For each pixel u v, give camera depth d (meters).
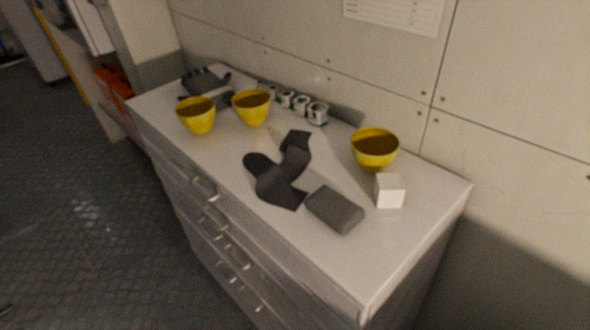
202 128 0.833
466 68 0.577
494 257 0.740
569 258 0.615
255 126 0.873
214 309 1.455
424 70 0.636
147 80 1.367
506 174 0.622
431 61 0.617
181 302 1.490
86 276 1.624
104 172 2.211
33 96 3.116
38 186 2.151
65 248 1.761
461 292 0.880
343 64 0.780
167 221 1.852
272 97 0.958
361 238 0.587
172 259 1.663
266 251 0.739
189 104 0.870
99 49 1.419
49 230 1.863
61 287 1.589
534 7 0.467
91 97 2.208
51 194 2.085
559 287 0.660
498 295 0.789
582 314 0.654
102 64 2.060
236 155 0.787
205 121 0.819
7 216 1.968
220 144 0.824
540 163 0.567
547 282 0.674
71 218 1.920
